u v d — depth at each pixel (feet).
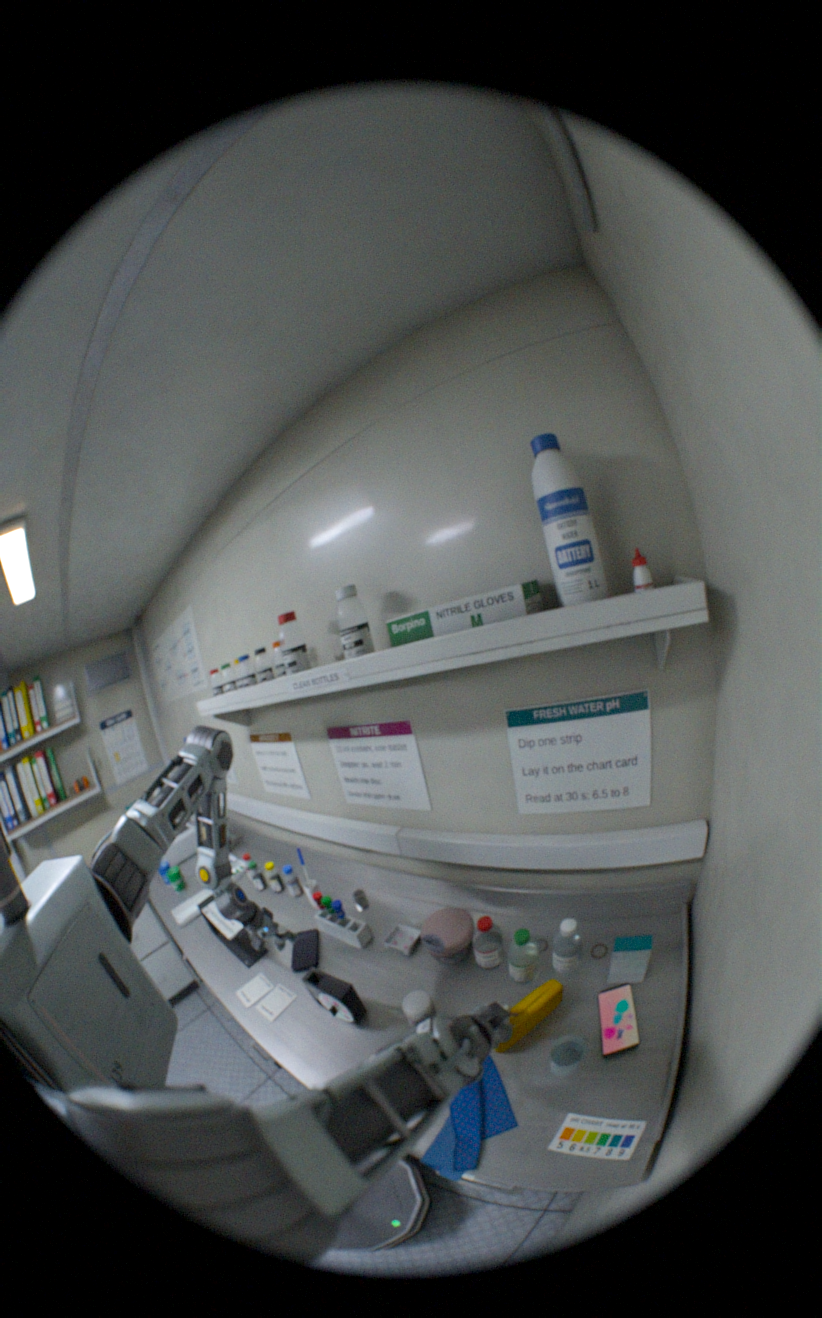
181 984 4.521
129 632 6.331
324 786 3.395
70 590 2.943
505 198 0.642
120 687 6.049
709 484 0.942
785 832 0.486
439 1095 0.500
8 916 0.345
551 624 1.395
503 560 1.982
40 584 2.224
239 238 0.648
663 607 1.105
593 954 1.771
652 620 1.145
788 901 0.356
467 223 0.859
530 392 1.598
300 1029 1.769
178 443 2.025
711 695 1.426
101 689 5.563
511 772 2.270
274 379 1.896
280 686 2.480
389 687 2.657
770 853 0.570
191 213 0.348
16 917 0.385
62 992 0.383
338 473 2.454
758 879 0.625
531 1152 0.629
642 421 1.295
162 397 1.446
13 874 0.470
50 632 3.515
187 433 1.977
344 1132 0.283
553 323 1.353
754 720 0.845
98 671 5.544
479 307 1.541
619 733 1.802
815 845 0.285
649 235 0.287
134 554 3.367
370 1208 0.800
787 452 0.290
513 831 2.358
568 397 1.490
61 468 1.243
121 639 6.138
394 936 2.614
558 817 2.143
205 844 2.200
